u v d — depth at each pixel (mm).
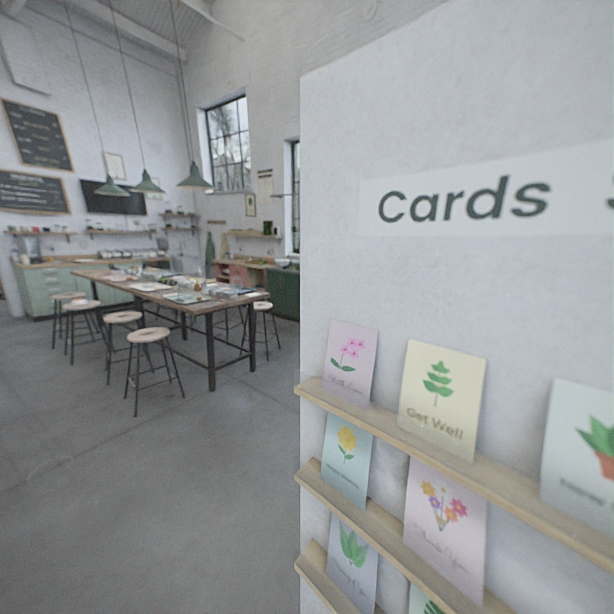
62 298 4205
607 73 349
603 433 386
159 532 1811
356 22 4202
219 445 2375
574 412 398
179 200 7145
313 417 708
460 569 512
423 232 472
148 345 4258
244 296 3200
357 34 4211
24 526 1937
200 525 1826
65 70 5649
